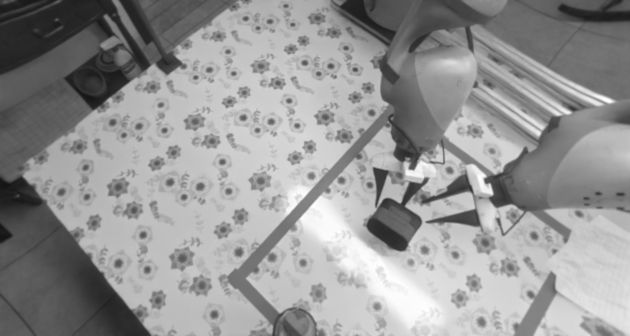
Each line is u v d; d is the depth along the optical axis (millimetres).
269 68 1028
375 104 981
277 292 777
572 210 860
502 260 809
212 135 936
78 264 1458
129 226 834
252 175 890
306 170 897
